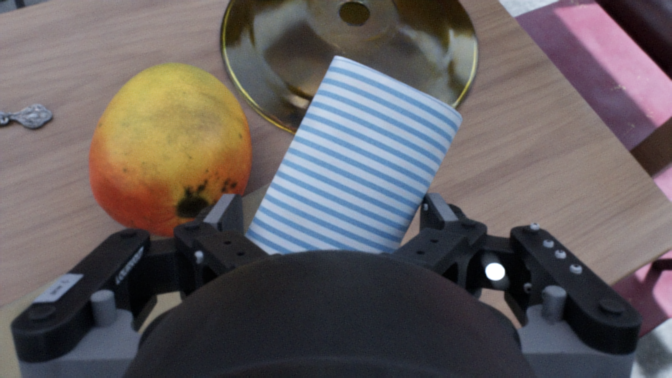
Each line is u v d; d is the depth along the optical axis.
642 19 0.615
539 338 0.110
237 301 0.065
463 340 0.060
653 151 0.627
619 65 1.175
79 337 0.108
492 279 0.155
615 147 0.488
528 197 0.455
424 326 0.059
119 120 0.333
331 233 0.177
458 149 0.473
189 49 0.501
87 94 0.467
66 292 0.116
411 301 0.064
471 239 0.147
